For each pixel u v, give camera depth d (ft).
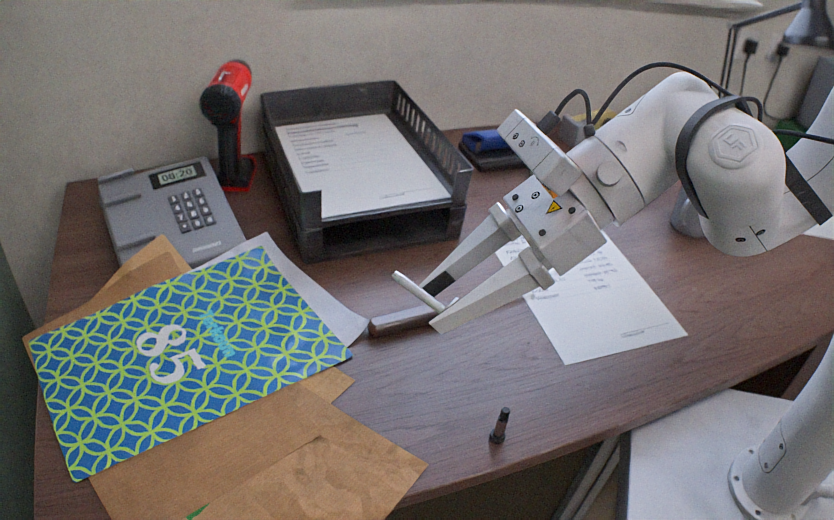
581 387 2.384
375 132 3.496
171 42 3.117
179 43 3.139
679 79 1.469
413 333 2.568
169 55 3.159
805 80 5.264
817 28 3.095
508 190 3.528
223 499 1.865
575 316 2.713
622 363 2.500
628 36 4.196
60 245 2.835
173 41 3.118
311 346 2.451
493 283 1.587
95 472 1.865
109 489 1.827
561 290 2.850
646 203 1.544
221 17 3.139
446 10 3.602
